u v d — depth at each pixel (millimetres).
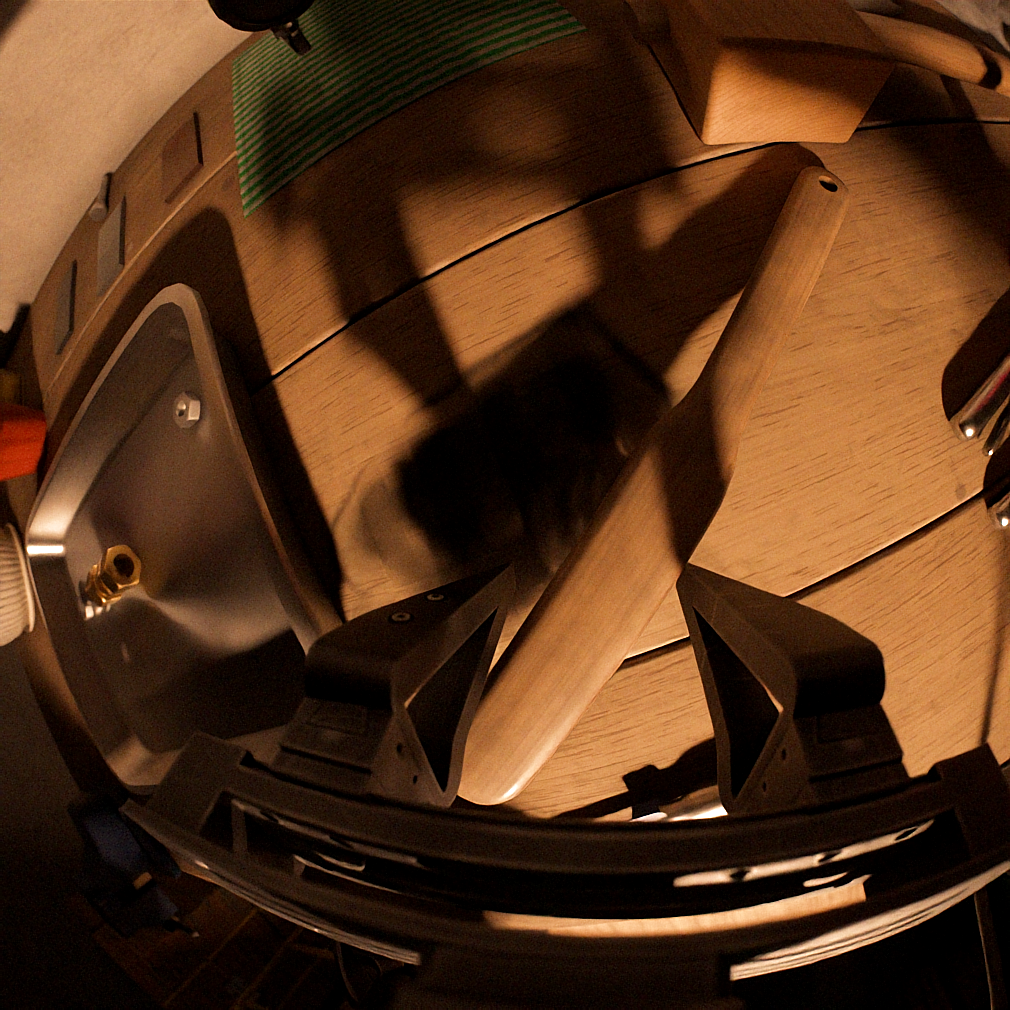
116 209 214
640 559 120
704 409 121
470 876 52
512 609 174
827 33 70
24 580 286
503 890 60
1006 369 108
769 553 152
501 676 122
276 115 179
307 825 53
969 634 132
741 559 154
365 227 173
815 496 146
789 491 148
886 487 139
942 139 108
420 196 167
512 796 119
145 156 212
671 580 120
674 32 104
